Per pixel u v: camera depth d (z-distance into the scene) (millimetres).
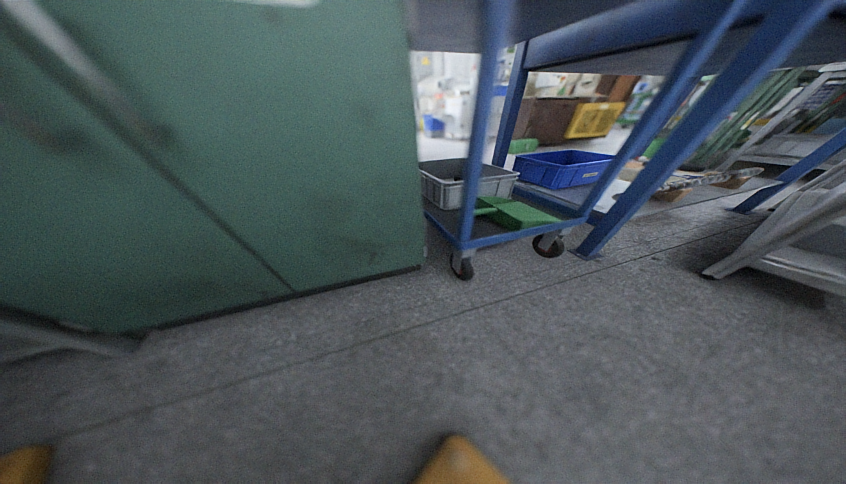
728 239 853
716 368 439
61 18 186
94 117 233
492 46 243
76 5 184
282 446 351
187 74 232
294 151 319
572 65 676
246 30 223
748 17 355
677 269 705
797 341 485
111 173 270
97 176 268
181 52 220
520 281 673
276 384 432
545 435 355
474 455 318
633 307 576
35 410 402
